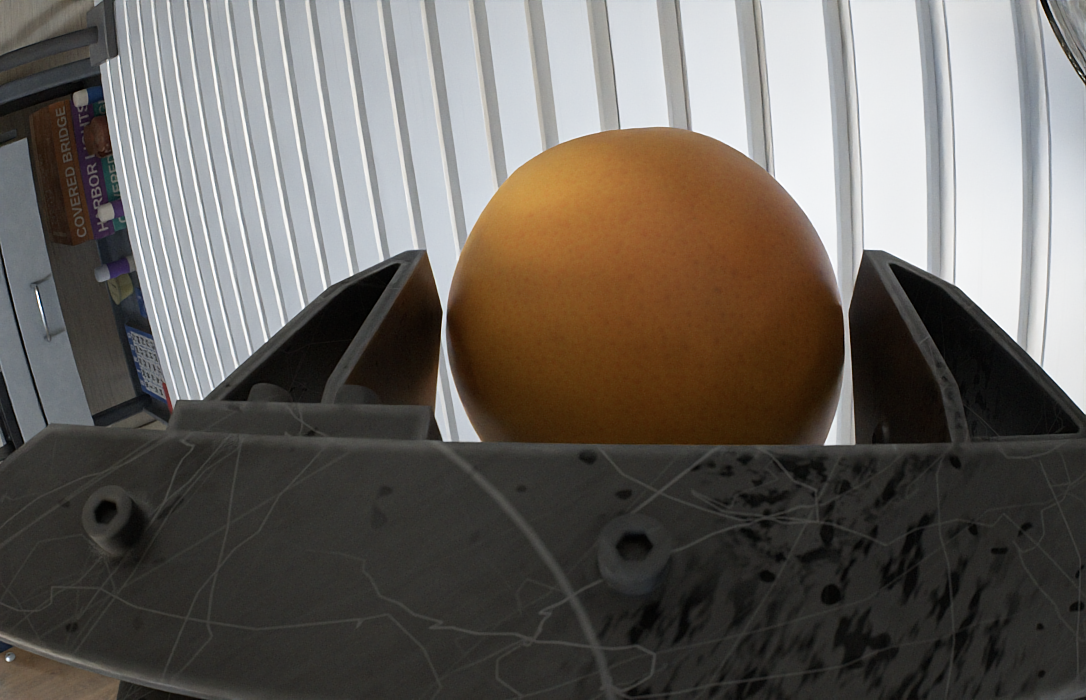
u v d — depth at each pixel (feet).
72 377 4.442
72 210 5.012
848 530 0.175
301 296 1.904
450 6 1.274
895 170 0.894
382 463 0.197
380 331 0.348
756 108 1.011
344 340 0.399
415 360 0.400
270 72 1.690
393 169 1.509
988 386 0.348
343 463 0.198
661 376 0.357
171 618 0.175
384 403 0.353
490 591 0.175
